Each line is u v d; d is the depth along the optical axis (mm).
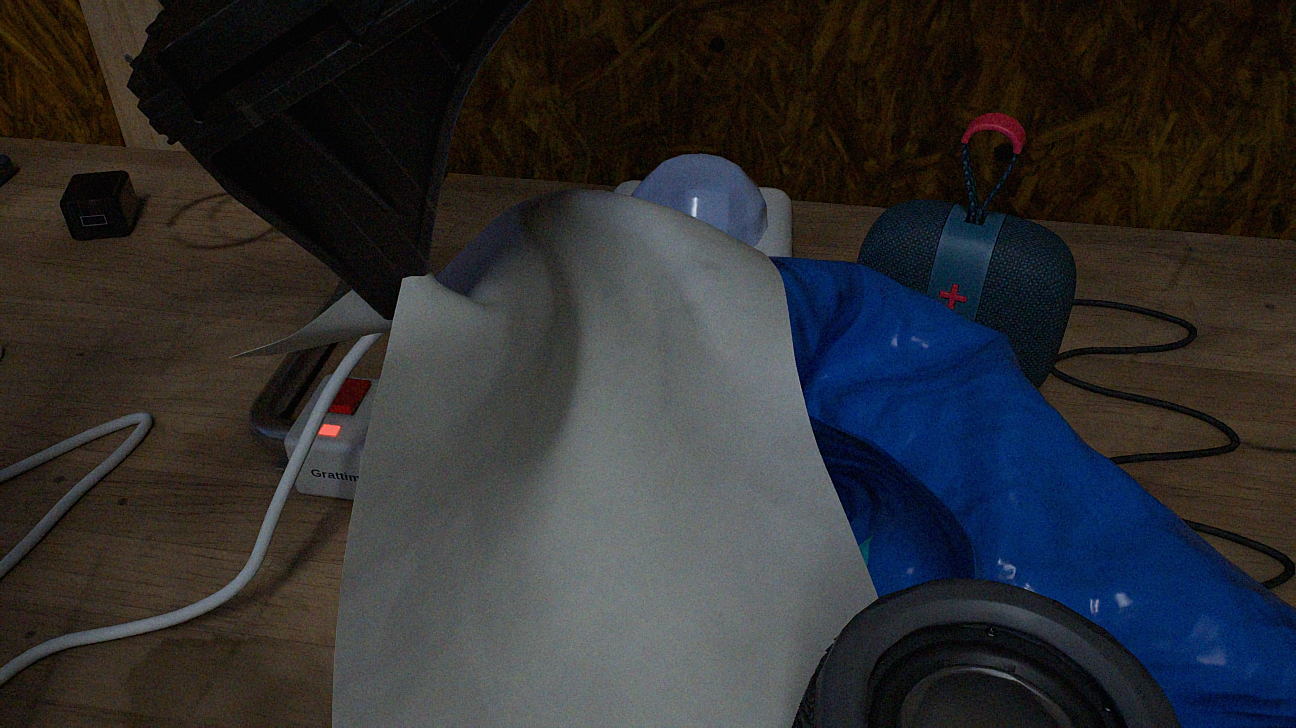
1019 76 694
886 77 709
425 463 326
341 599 317
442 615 355
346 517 492
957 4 673
